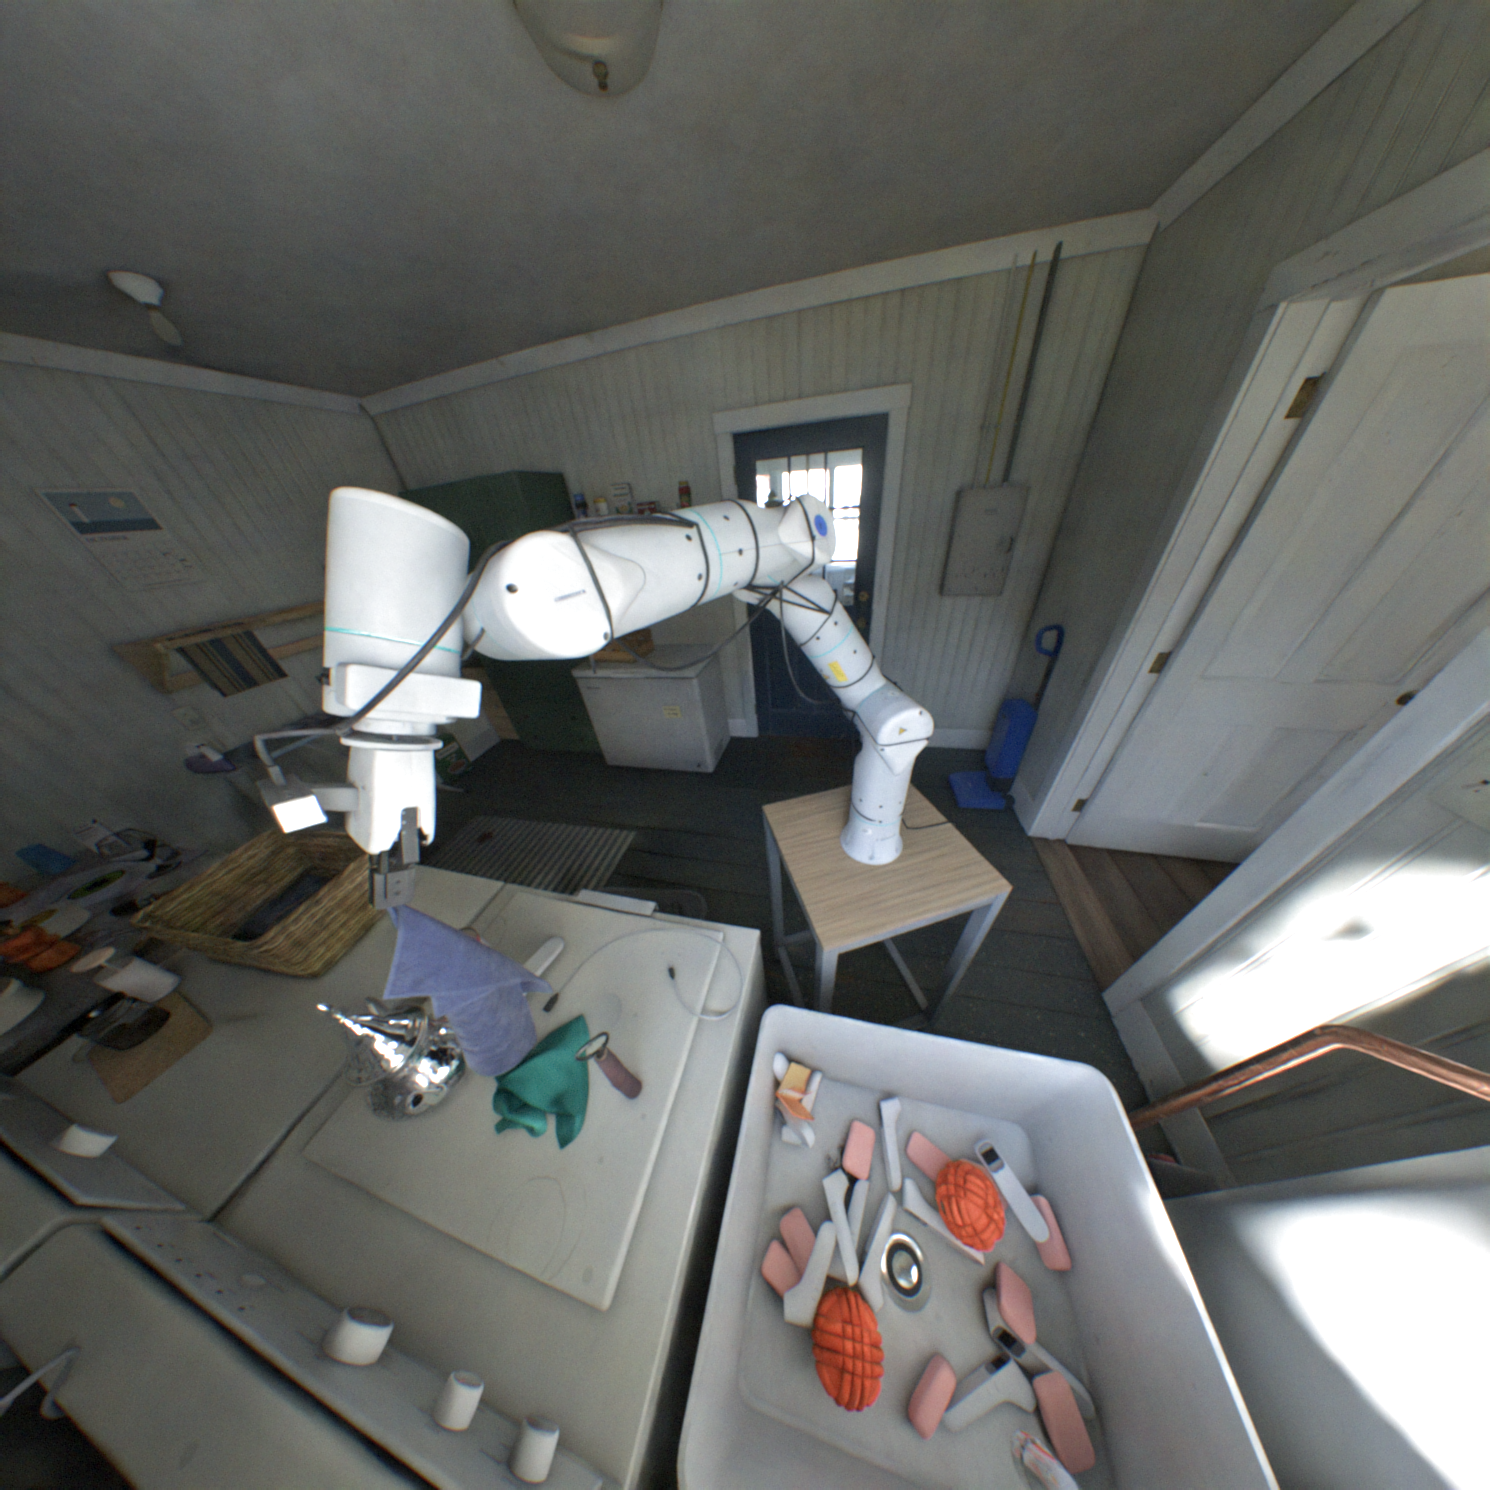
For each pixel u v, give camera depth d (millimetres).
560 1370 380
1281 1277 412
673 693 2448
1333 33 763
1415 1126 617
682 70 776
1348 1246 371
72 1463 312
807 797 1146
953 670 2537
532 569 274
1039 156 1061
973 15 719
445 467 2494
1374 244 720
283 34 637
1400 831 670
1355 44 752
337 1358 335
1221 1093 472
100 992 797
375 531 287
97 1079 637
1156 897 1706
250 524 1930
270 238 1061
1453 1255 303
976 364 1680
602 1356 385
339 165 884
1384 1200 369
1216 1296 470
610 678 2492
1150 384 1349
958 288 1557
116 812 1602
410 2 621
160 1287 350
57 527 1418
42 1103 589
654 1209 475
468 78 745
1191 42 784
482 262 1287
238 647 1864
